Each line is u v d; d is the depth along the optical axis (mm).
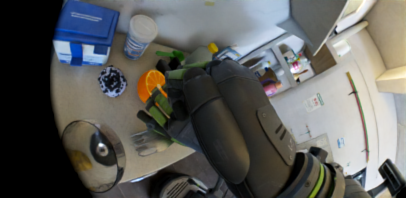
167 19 299
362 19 1084
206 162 1023
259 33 638
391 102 760
